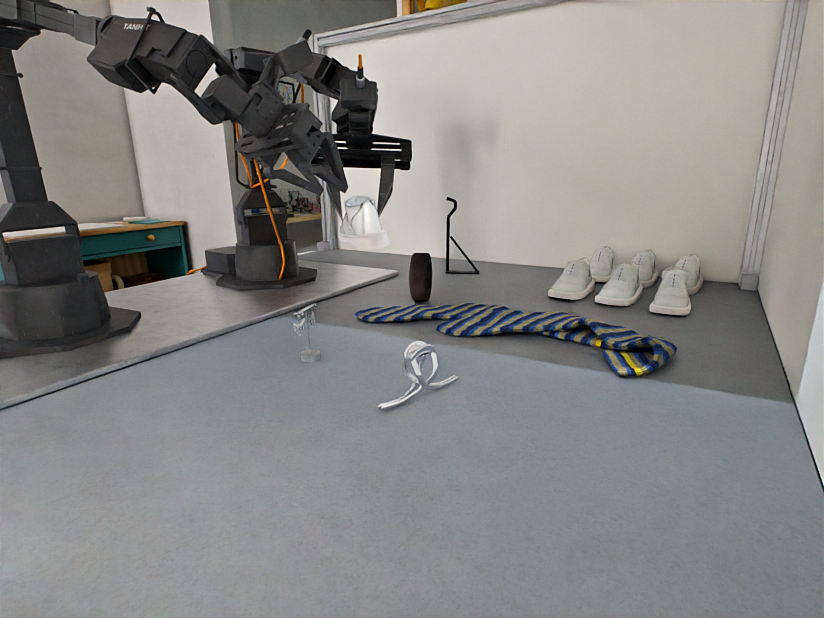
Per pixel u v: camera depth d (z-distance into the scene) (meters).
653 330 0.708
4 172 0.638
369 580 0.283
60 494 0.364
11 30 0.617
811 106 0.638
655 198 1.025
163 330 0.715
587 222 1.109
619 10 0.977
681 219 1.009
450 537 0.315
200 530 0.325
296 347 0.663
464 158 1.227
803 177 0.621
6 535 0.323
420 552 0.303
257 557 0.301
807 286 0.507
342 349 0.653
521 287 0.980
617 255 1.092
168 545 0.312
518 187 1.172
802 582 0.276
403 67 1.254
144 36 0.488
